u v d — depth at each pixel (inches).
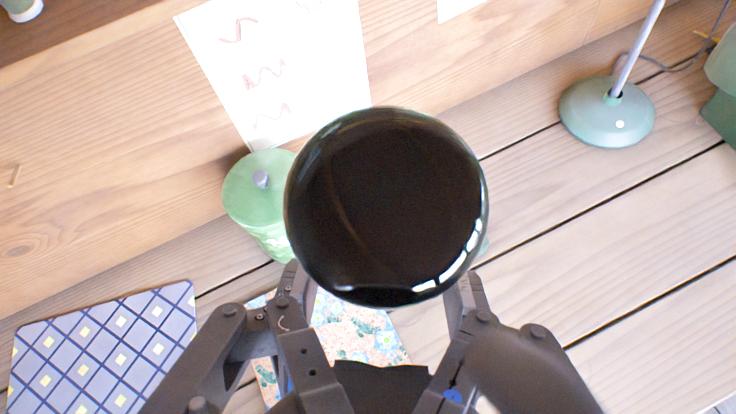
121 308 28.31
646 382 22.93
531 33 29.00
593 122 28.88
